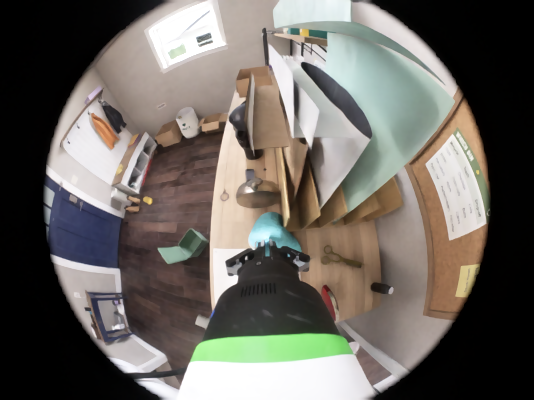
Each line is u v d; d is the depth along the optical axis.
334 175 0.200
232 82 1.466
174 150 1.913
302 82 0.156
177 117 1.661
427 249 0.165
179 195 1.568
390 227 0.344
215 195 0.509
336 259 0.391
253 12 0.475
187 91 1.440
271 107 0.219
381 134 0.129
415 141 0.085
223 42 0.850
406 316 0.159
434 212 0.158
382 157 0.146
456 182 0.082
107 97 0.687
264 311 0.058
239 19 0.560
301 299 0.069
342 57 0.122
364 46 0.064
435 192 0.153
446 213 0.117
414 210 0.237
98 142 0.852
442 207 0.131
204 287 1.149
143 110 1.438
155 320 0.936
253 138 0.189
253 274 0.116
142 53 0.505
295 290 0.077
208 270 1.217
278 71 0.124
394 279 0.281
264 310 0.058
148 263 1.247
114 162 1.292
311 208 0.297
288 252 0.206
